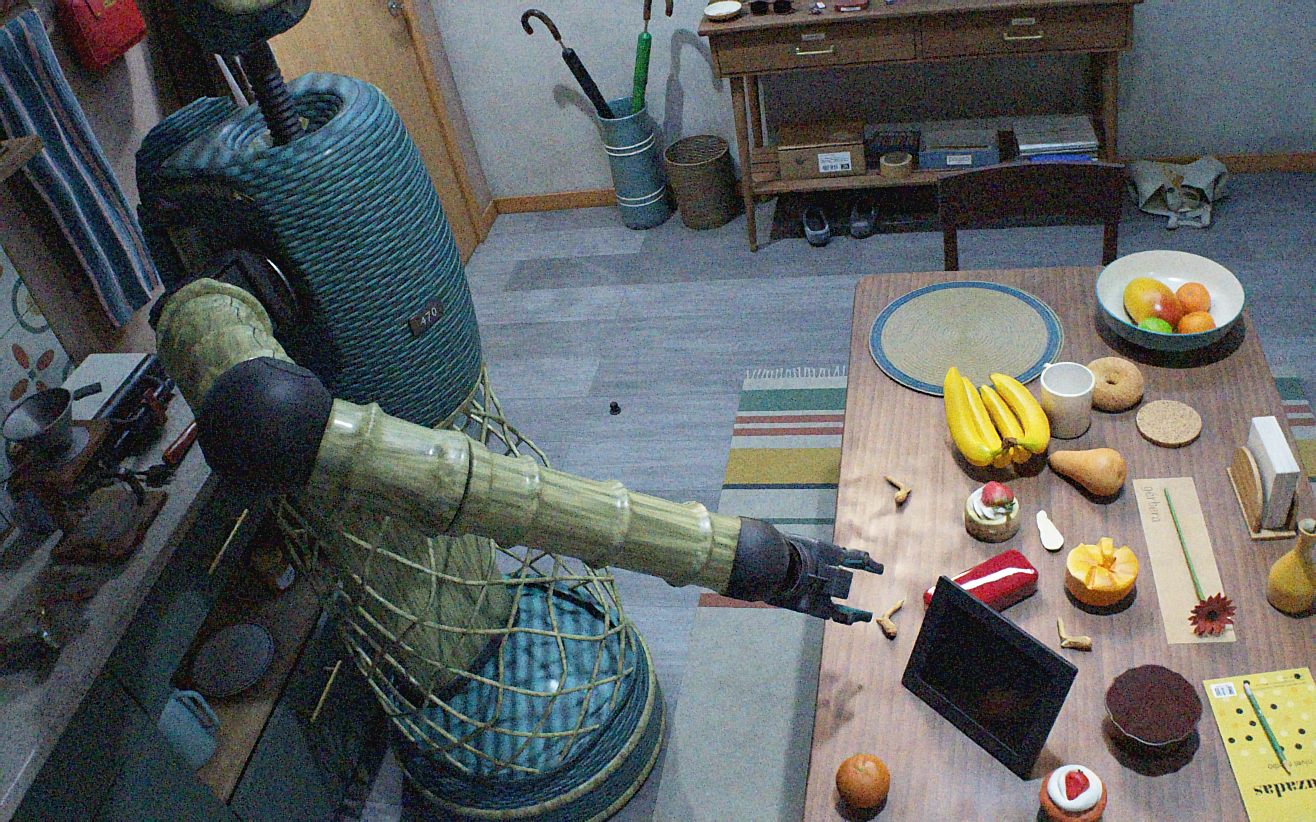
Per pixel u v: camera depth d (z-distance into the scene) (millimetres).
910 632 1409
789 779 2086
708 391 3069
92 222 2009
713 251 3631
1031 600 1407
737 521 1063
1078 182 2154
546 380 3256
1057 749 1231
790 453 2805
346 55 3083
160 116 2306
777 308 3312
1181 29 3158
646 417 3034
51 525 1713
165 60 2316
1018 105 3447
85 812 1454
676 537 1001
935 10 2888
